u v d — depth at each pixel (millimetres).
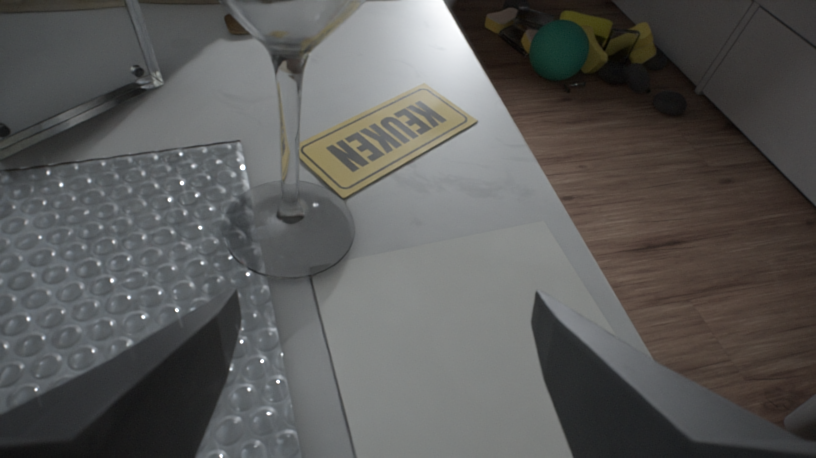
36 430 70
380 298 208
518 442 176
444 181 255
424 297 210
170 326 102
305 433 172
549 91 1578
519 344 200
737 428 73
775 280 1178
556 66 1511
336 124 275
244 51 310
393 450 170
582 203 1277
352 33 335
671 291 1128
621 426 87
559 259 230
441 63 323
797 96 1341
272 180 244
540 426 180
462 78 315
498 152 274
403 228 233
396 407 180
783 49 1361
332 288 208
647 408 80
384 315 203
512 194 254
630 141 1458
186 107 272
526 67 1652
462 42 342
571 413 105
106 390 80
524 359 197
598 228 1228
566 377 106
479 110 296
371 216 236
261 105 279
